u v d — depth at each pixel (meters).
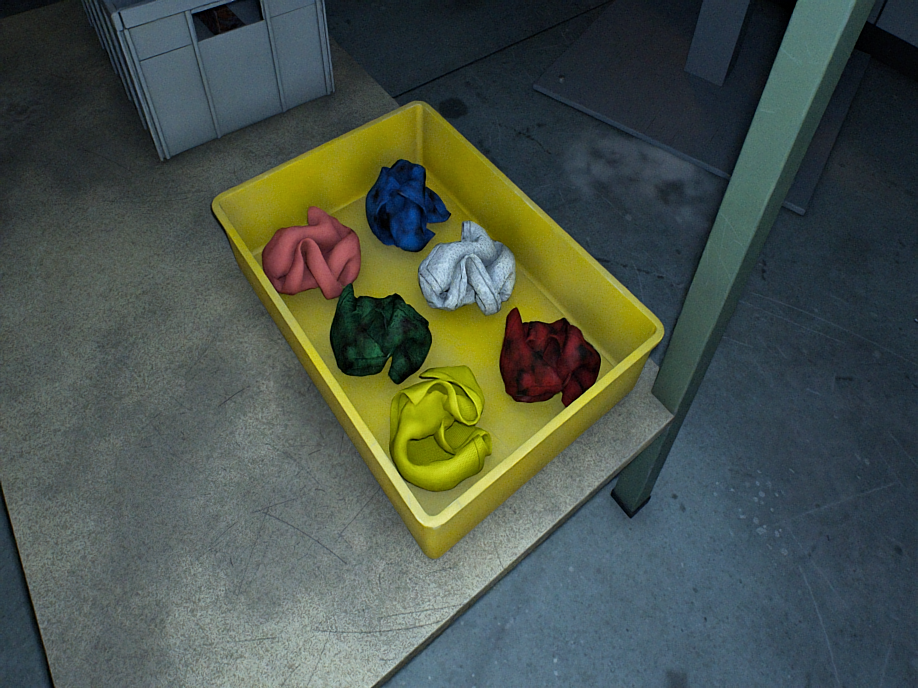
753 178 0.526
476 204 0.888
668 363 0.704
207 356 0.756
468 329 0.790
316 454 0.688
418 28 1.646
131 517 0.640
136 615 0.586
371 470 0.667
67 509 0.642
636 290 1.148
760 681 0.781
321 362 0.645
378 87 1.090
